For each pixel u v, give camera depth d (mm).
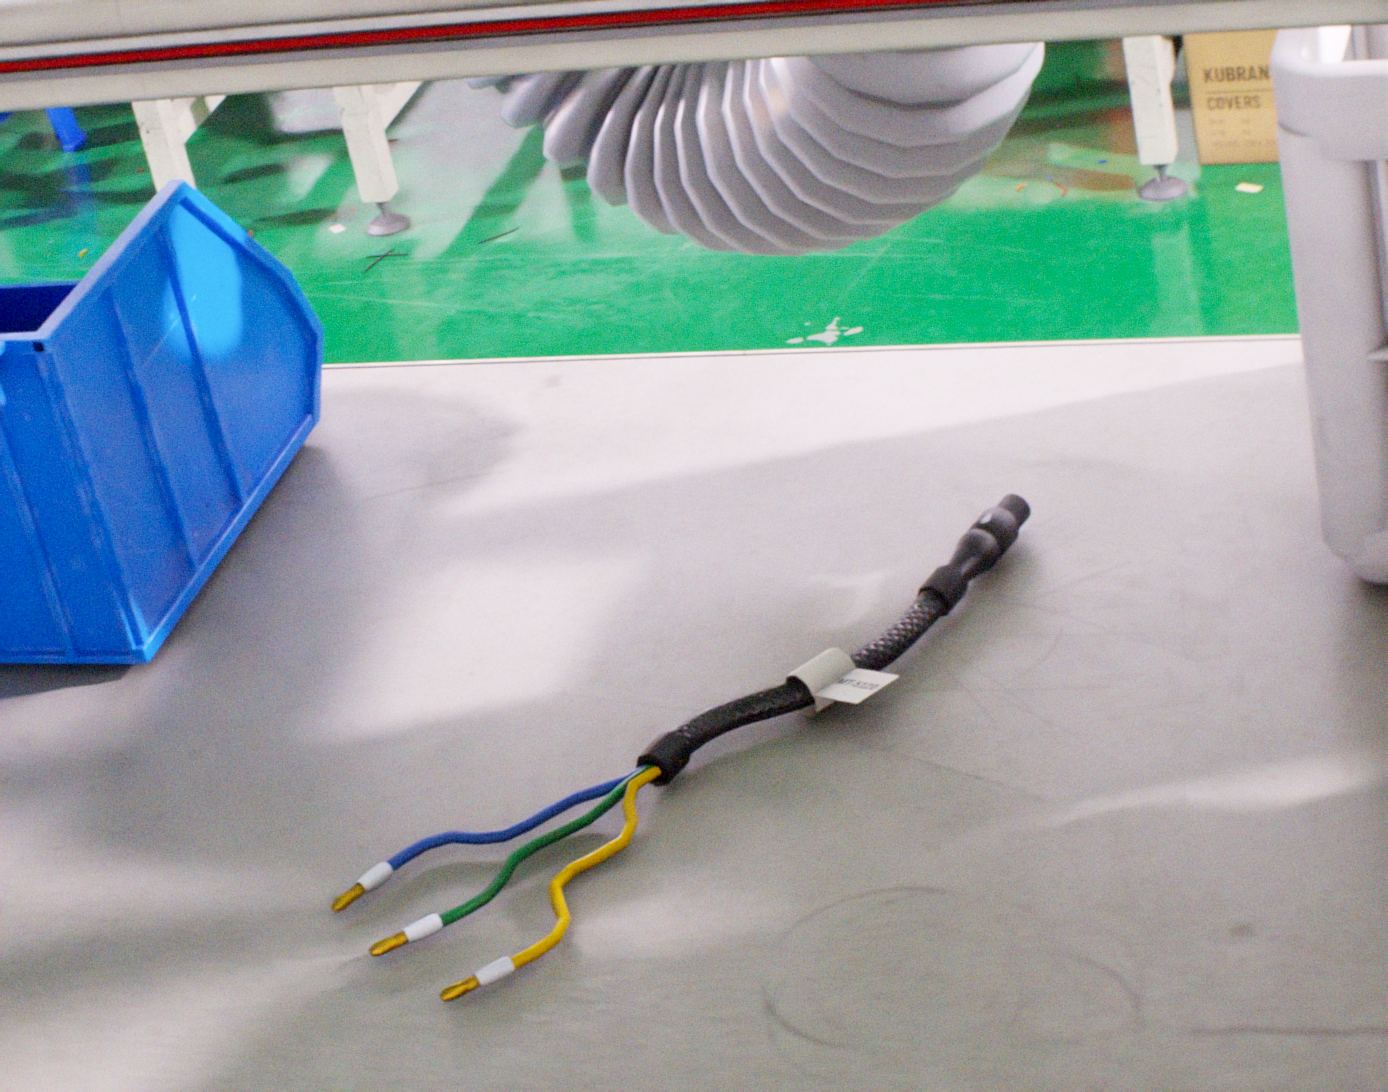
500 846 995
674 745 1000
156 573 1134
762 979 915
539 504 1162
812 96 1040
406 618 1117
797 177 1085
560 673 1068
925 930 917
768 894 947
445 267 4473
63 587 1120
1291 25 637
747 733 1017
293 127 5001
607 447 1186
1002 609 1043
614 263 4373
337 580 1148
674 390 1211
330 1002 949
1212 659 995
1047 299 4034
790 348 4070
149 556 1130
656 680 1052
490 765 1033
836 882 944
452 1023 928
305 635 1122
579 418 1208
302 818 1030
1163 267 4039
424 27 697
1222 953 880
